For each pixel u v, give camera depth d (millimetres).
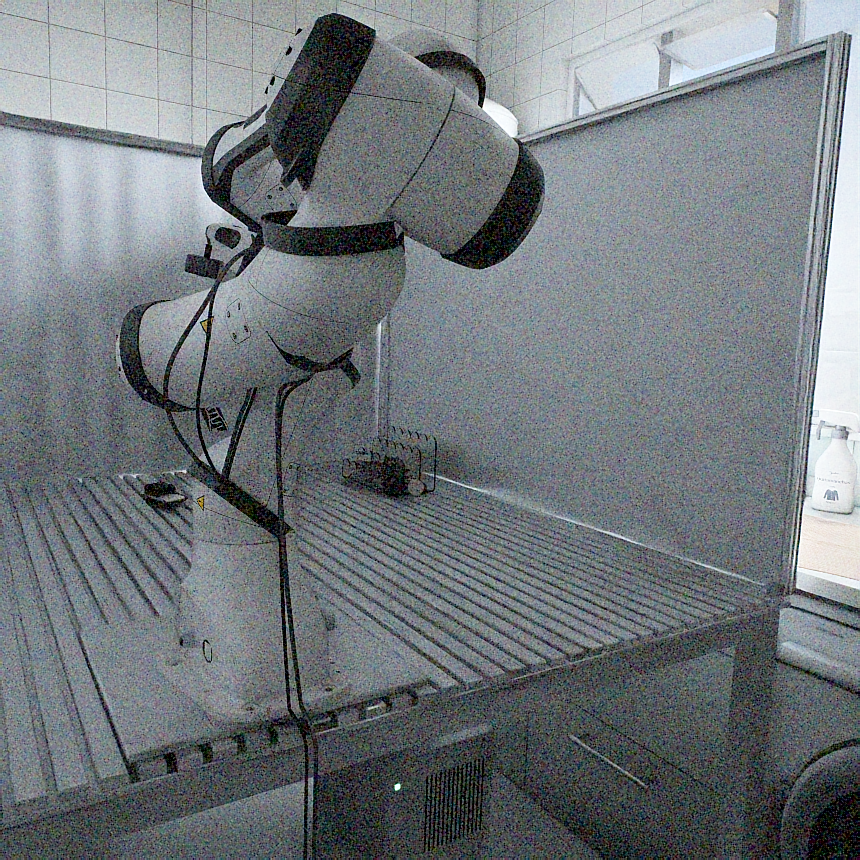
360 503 1616
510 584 1126
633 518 1396
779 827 1260
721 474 1232
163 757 639
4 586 1032
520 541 1362
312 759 720
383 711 746
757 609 1081
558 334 1552
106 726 684
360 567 1175
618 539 1401
